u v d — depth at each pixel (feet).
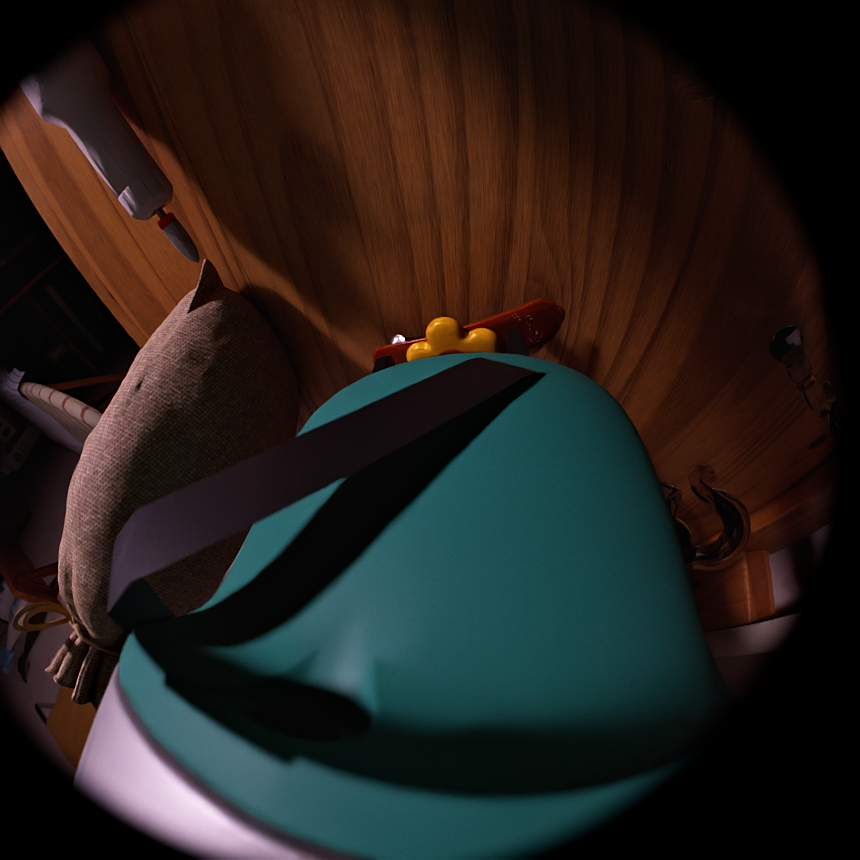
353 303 0.335
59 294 3.747
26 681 1.331
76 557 0.195
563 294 0.256
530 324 0.263
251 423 0.329
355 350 0.396
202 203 0.265
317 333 0.387
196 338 0.290
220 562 0.318
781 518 0.335
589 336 0.281
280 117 0.189
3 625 1.713
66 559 0.198
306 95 0.172
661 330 0.242
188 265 0.338
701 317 0.211
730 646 0.374
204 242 0.306
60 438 2.551
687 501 0.471
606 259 0.215
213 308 0.309
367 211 0.246
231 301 0.324
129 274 0.369
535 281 0.256
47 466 3.192
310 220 0.265
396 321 0.341
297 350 0.423
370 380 0.175
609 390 0.328
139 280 0.375
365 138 0.195
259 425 0.343
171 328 0.293
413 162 0.203
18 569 1.822
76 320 3.834
